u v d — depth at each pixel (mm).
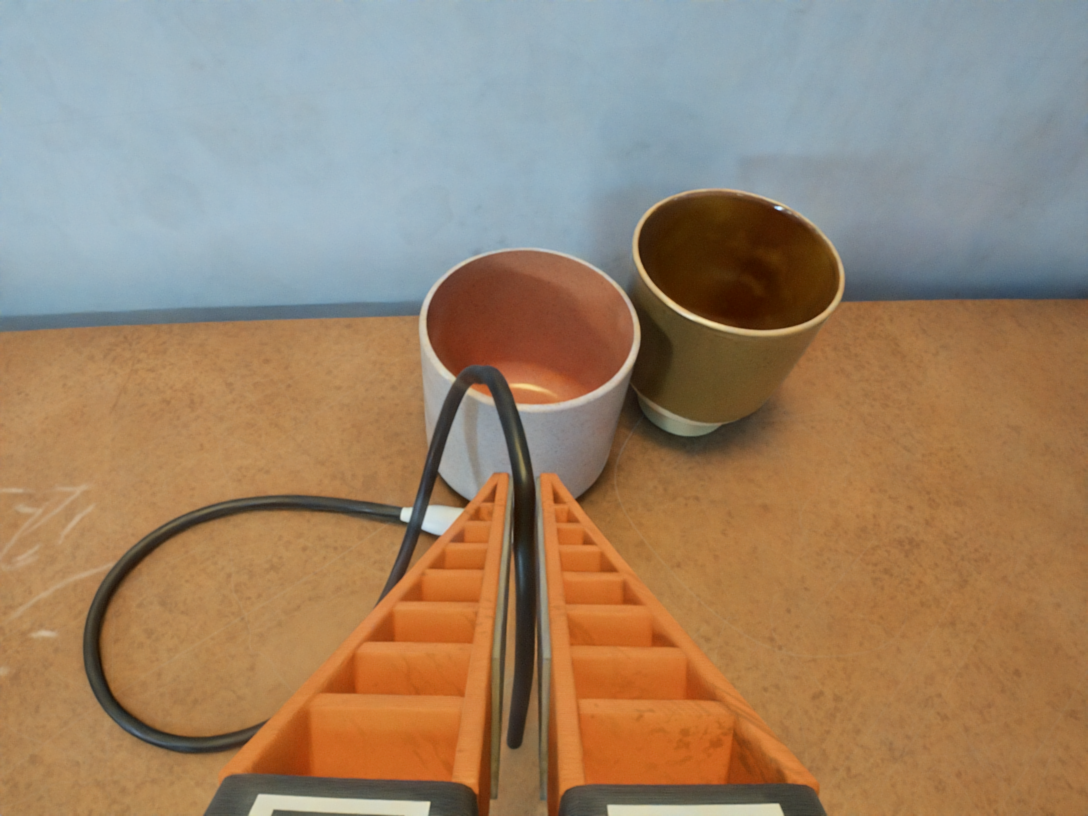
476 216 357
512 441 184
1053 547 325
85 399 340
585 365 337
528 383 358
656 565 309
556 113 318
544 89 308
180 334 365
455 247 370
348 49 286
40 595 285
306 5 271
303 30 278
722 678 91
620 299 288
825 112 329
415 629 110
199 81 289
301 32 279
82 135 300
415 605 111
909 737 274
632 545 314
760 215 313
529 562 183
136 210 334
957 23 297
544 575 125
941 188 370
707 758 85
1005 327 404
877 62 311
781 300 325
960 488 340
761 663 288
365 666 97
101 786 247
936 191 371
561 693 87
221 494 316
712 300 349
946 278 425
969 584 312
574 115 319
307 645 281
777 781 74
